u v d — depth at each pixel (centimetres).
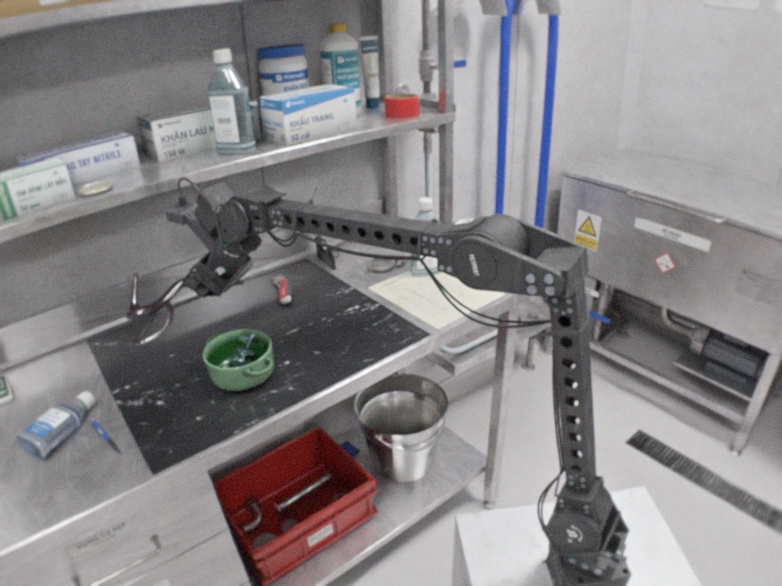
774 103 190.7
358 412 168.4
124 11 79.4
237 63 123.9
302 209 74.3
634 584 74.8
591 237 214.1
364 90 142.5
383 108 143.2
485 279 58.0
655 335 268.0
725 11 191.6
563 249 58.2
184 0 84.7
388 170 160.9
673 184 195.0
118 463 87.8
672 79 221.2
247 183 138.2
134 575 92.7
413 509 160.6
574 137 225.2
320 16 132.4
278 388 104.6
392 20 146.4
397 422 185.6
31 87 97.3
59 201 87.5
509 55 164.8
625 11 216.2
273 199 76.5
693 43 207.5
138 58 109.0
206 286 90.1
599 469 194.5
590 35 206.5
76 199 89.0
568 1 190.3
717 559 155.9
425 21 139.6
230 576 109.8
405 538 173.8
